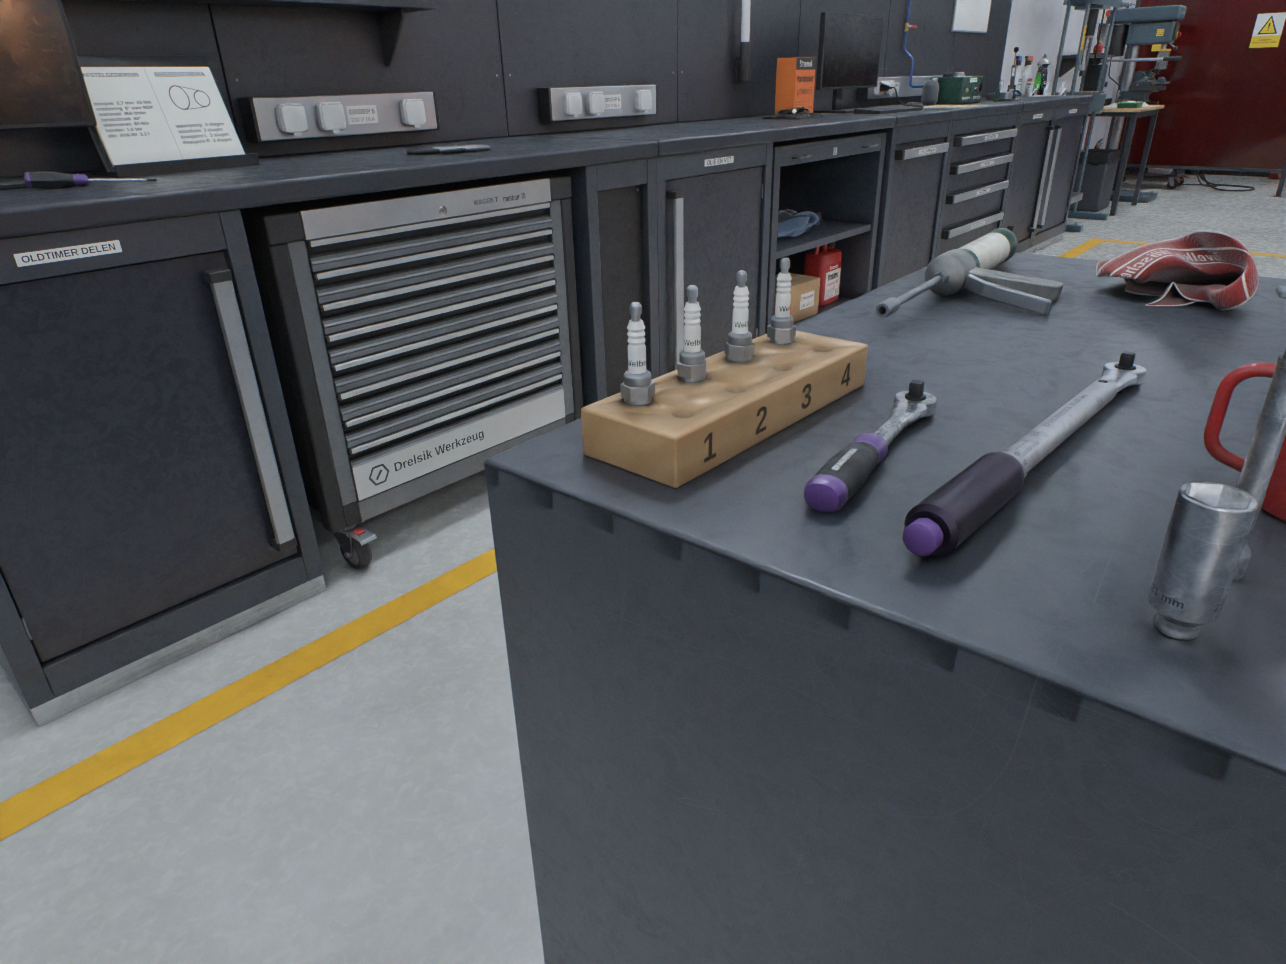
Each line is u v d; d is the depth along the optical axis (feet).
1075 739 1.152
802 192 13.232
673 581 1.585
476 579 6.982
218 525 6.057
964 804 1.319
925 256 14.405
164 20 6.719
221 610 6.218
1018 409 2.051
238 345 5.676
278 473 6.160
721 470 1.775
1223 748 1.027
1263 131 25.598
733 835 1.749
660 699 1.746
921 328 2.726
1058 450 1.823
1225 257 2.817
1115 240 20.014
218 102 6.732
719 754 1.682
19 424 4.949
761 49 12.711
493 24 9.036
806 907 1.675
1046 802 1.219
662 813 1.896
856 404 2.110
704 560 1.509
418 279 6.780
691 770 1.764
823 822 1.551
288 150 7.746
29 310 4.833
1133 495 1.622
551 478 1.760
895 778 1.395
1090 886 1.221
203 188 5.303
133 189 5.287
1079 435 1.895
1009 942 1.360
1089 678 1.138
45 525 5.202
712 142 9.029
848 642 1.356
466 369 7.430
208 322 5.613
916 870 1.439
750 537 1.512
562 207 7.759
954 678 1.247
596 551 1.708
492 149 7.779
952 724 1.279
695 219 9.294
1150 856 1.141
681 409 1.788
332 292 6.236
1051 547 1.453
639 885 2.081
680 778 1.801
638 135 9.216
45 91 5.651
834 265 12.776
